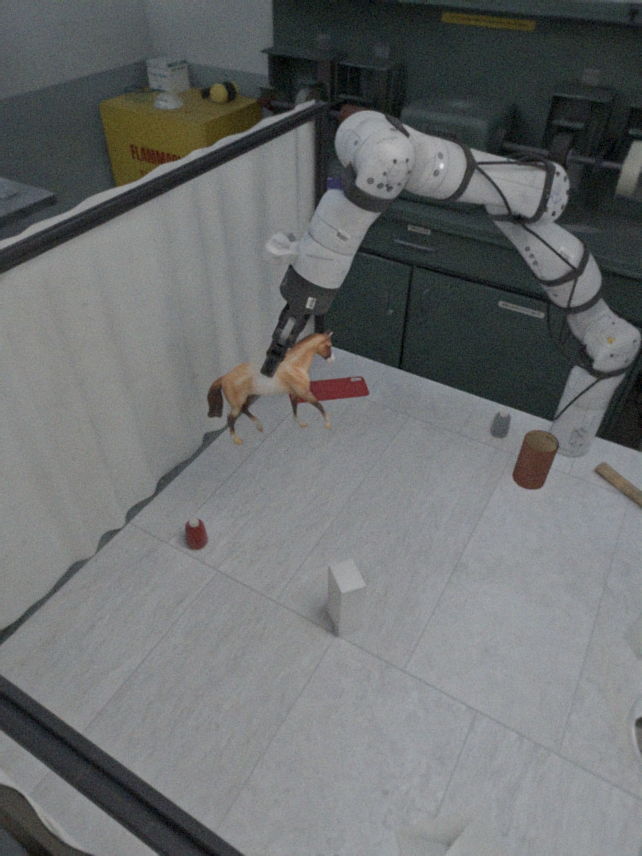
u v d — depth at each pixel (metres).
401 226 2.338
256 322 1.386
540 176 0.853
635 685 0.979
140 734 0.915
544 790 0.865
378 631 1.044
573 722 0.935
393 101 2.417
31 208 2.043
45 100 2.646
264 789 0.862
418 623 1.055
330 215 0.749
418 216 2.241
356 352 2.810
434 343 2.560
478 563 1.149
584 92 2.052
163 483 2.347
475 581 1.119
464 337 2.468
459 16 2.204
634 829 0.831
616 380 1.220
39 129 2.669
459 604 1.084
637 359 2.204
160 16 2.918
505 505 1.255
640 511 1.247
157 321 1.094
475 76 2.292
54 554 1.081
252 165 1.170
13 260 0.769
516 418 1.457
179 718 0.933
